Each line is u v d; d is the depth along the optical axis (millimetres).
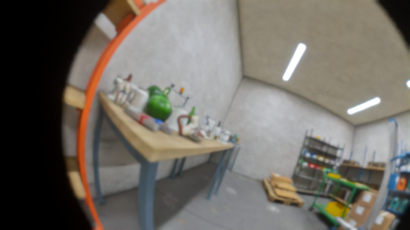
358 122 2800
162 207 701
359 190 1833
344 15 564
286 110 3345
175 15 511
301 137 3189
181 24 639
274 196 1806
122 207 345
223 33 1357
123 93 293
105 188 293
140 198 190
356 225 454
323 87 2447
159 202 740
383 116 1577
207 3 695
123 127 186
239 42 2077
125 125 187
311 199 2301
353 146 2942
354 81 1588
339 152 3023
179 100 1170
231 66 2291
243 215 1157
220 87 2210
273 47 1997
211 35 1140
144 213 180
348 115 2862
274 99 3417
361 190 1749
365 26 437
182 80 1081
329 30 995
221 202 1319
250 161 3140
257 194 2014
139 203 187
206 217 888
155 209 616
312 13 878
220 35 1319
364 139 2429
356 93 1834
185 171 1806
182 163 1571
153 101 452
